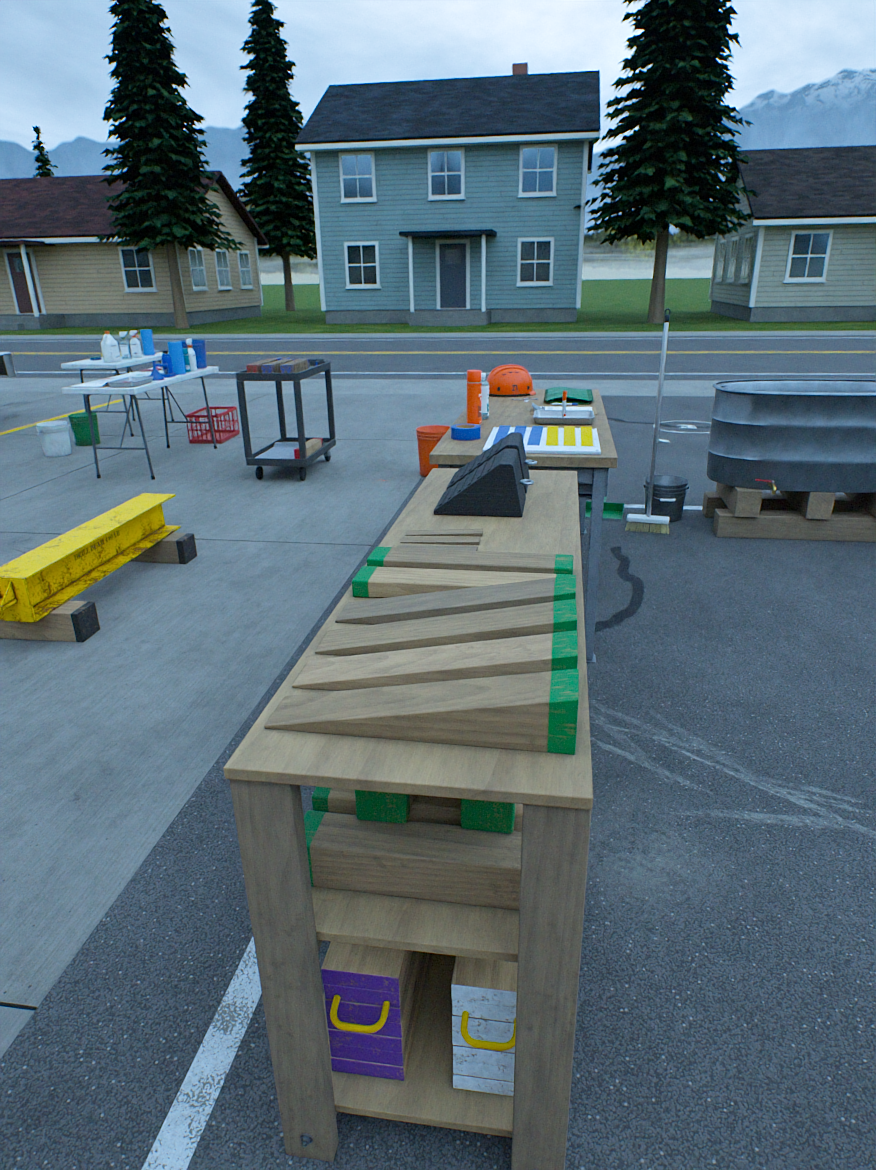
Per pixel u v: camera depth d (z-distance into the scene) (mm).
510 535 1933
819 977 1699
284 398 10129
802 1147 1370
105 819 2236
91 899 1947
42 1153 1380
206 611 3634
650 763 2452
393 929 1194
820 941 1791
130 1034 1596
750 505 4407
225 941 1817
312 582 3961
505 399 4071
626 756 2489
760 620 3446
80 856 2094
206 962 1761
